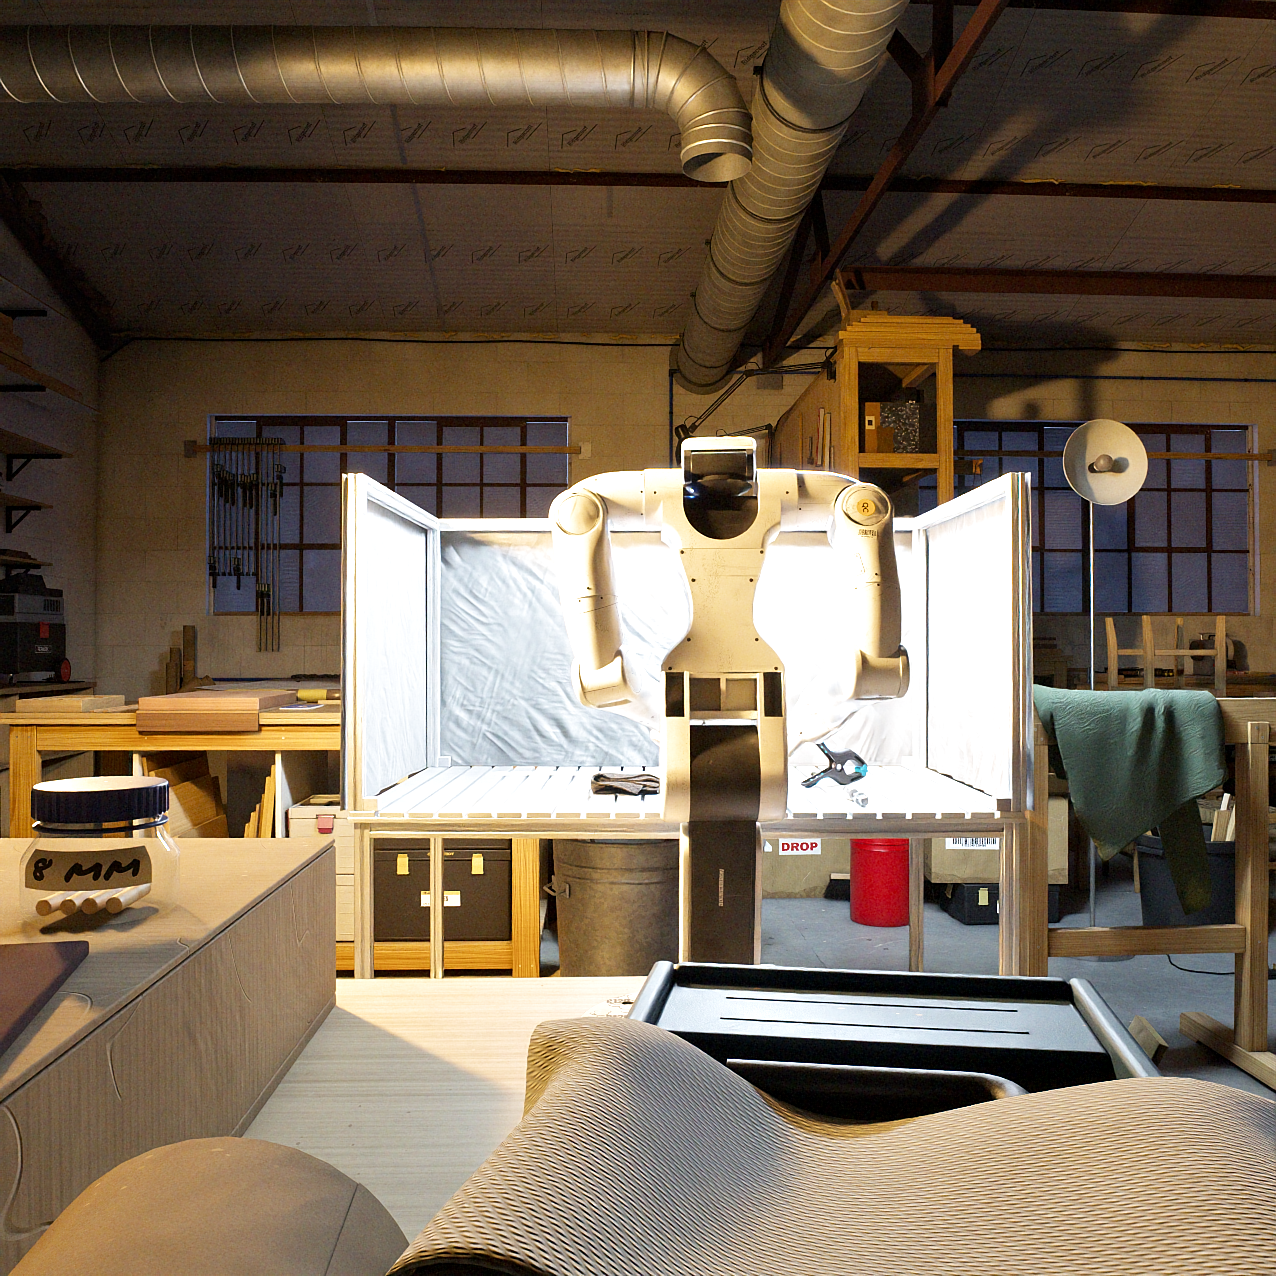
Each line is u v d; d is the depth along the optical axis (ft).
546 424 26.230
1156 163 20.714
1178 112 19.476
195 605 25.522
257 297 24.418
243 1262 0.802
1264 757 9.300
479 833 7.148
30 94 10.266
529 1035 2.275
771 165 14.164
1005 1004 1.256
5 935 1.612
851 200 21.681
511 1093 1.977
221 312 24.928
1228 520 26.914
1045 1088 1.110
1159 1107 0.892
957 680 8.761
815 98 12.254
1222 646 18.028
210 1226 0.832
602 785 7.953
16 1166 1.075
